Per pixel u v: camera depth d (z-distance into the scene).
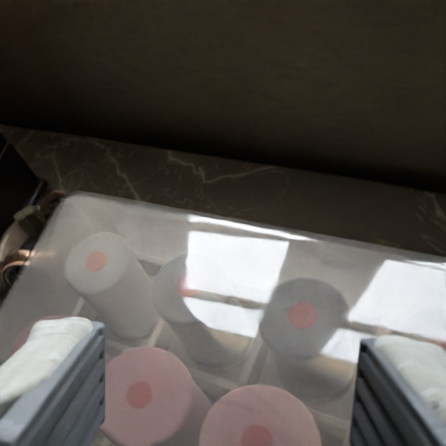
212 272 0.248
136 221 0.409
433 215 0.319
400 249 0.317
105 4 0.361
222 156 0.441
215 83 0.374
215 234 0.375
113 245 0.279
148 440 0.220
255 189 0.381
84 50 0.413
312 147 0.379
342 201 0.349
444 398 0.071
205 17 0.329
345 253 0.330
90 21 0.382
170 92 0.406
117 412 0.232
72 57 0.427
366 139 0.347
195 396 0.231
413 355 0.085
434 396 0.072
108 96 0.448
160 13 0.344
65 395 0.082
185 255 0.259
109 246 0.280
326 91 0.330
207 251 0.371
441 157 0.327
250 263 0.353
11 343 0.397
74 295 0.397
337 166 0.383
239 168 0.396
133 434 0.224
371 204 0.339
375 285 0.312
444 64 0.274
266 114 0.375
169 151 0.432
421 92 0.296
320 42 0.302
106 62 0.412
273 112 0.370
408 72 0.289
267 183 0.379
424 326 0.199
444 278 0.298
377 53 0.289
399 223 0.325
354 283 0.318
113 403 0.235
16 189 0.444
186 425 0.221
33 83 0.487
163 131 0.452
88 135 0.517
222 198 0.388
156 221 0.402
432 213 0.320
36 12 0.402
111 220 0.419
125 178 0.436
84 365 0.093
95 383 0.101
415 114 0.310
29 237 0.440
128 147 0.453
